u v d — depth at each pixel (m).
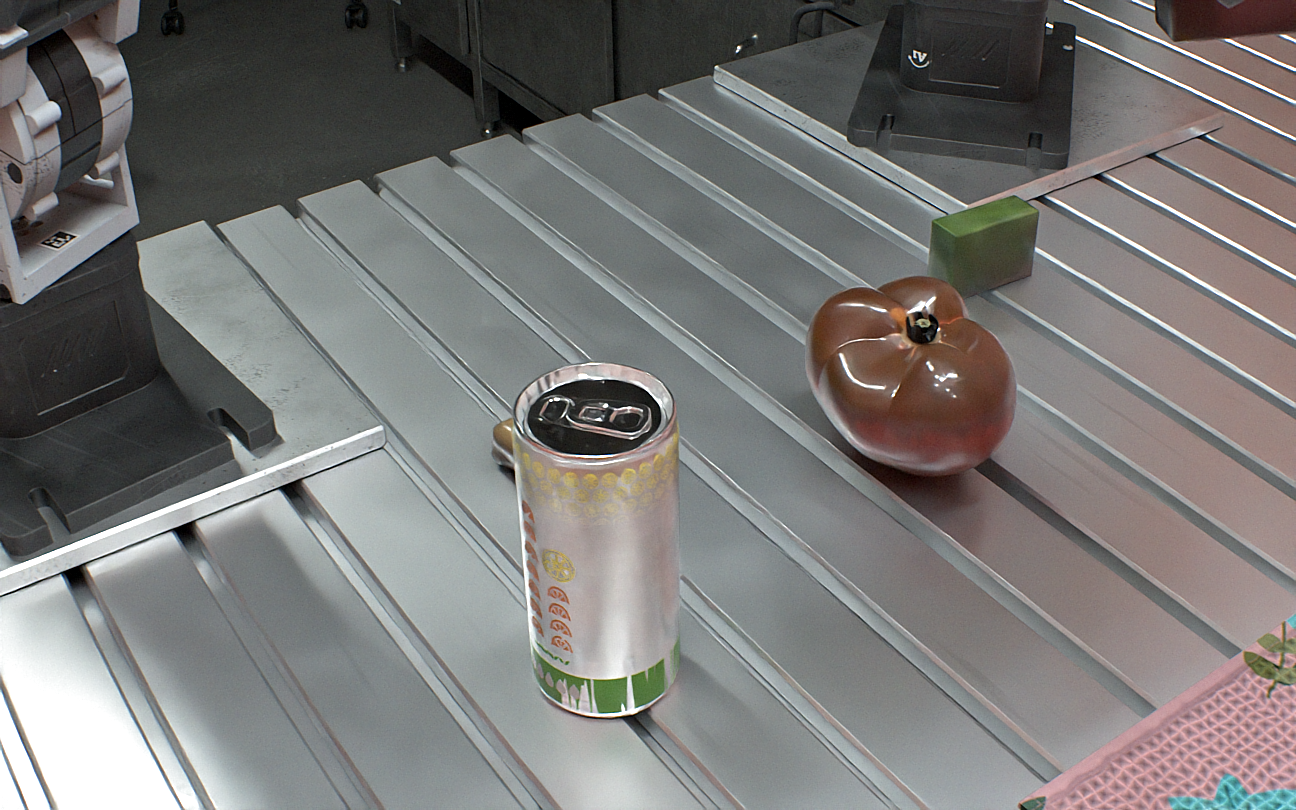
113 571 0.597
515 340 0.729
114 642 0.580
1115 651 0.548
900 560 0.594
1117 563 0.594
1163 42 1.031
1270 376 0.691
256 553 0.605
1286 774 0.490
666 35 2.349
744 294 0.768
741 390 0.703
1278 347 0.711
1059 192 0.843
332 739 0.525
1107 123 0.891
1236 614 0.561
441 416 0.680
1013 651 0.551
